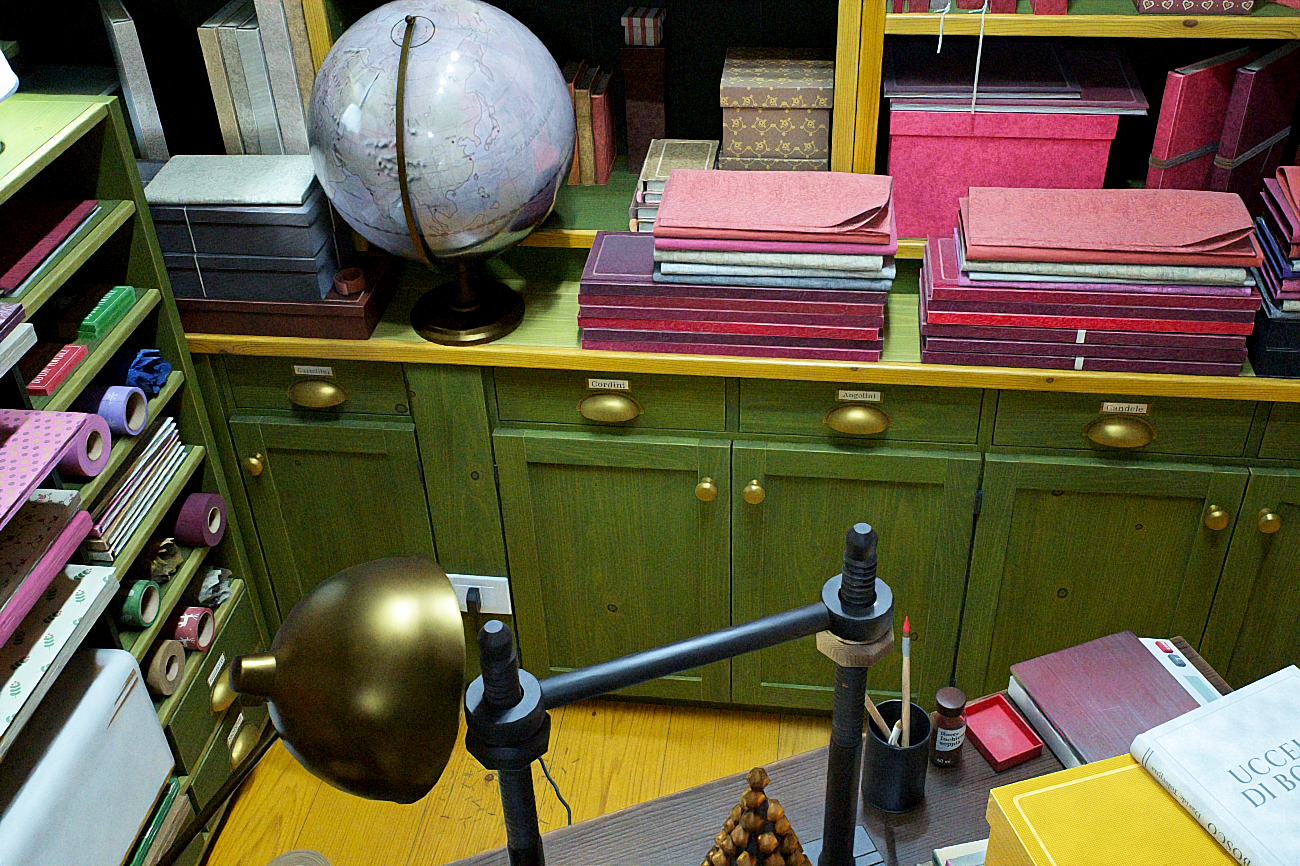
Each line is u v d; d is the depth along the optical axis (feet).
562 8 6.911
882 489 6.616
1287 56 5.929
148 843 6.265
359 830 7.275
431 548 7.217
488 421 6.683
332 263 6.489
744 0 6.764
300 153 6.588
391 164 5.508
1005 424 6.342
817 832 4.113
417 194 5.563
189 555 6.750
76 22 7.311
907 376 6.135
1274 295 5.751
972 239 5.791
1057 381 6.047
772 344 6.173
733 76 6.226
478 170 5.549
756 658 7.388
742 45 6.902
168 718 6.504
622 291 6.103
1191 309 5.789
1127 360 5.979
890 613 3.163
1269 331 5.816
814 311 6.039
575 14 6.921
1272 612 6.754
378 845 7.190
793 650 7.351
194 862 6.846
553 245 6.663
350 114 5.521
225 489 6.976
